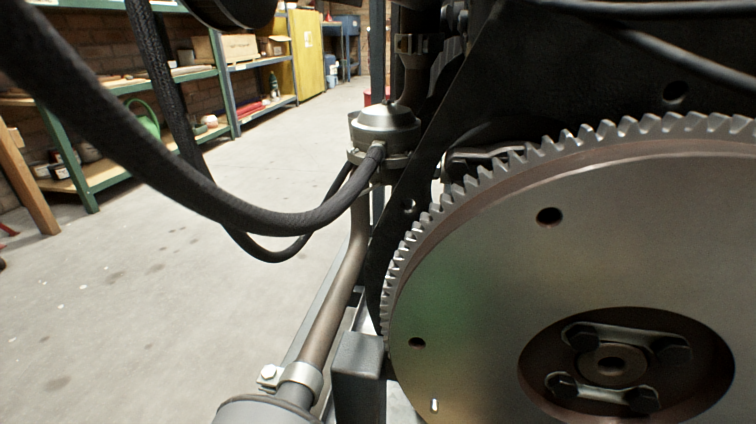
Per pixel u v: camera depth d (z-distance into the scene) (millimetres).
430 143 196
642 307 172
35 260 1257
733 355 164
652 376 191
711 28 145
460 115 185
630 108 166
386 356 273
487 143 197
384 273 248
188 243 1333
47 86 63
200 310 1010
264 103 3106
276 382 308
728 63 150
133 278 1150
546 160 159
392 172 294
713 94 156
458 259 173
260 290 1081
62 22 1768
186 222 1481
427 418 242
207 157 2244
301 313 988
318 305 728
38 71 61
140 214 1558
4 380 820
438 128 191
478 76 174
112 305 1038
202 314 995
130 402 763
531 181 150
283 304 1023
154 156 86
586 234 152
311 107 3597
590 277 162
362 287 775
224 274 1157
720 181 130
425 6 292
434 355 210
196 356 866
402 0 200
